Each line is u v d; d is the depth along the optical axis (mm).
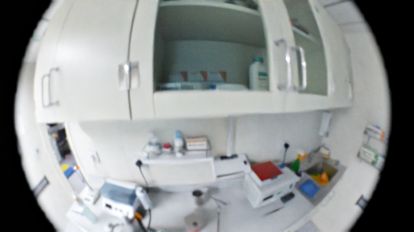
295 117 638
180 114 219
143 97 202
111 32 159
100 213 289
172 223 379
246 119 582
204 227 366
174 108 215
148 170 569
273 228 284
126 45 174
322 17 207
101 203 362
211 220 407
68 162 1366
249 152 630
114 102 194
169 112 215
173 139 550
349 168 336
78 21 114
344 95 321
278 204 423
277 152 672
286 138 661
